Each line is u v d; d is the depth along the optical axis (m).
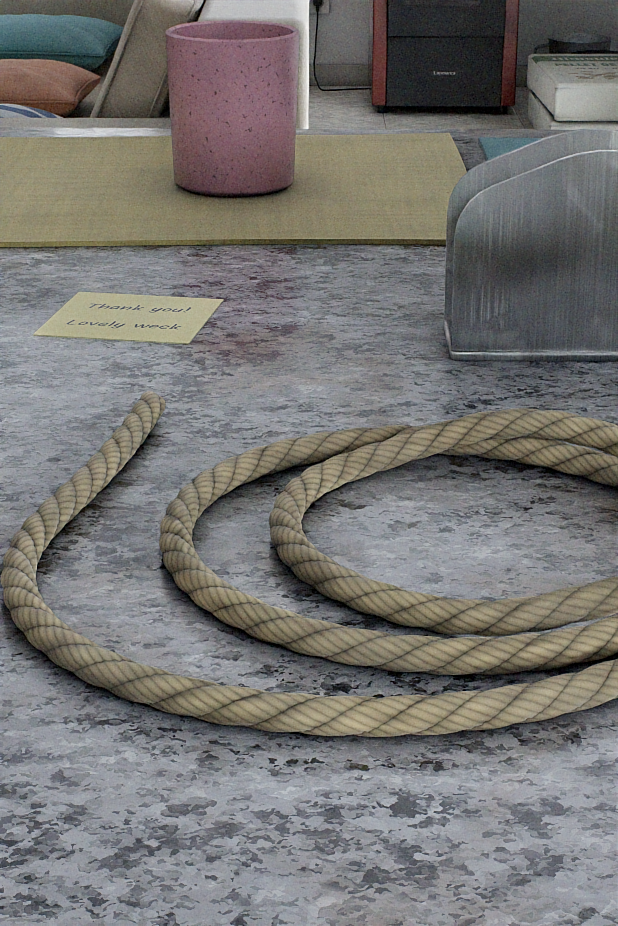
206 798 0.505
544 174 0.834
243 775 0.516
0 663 0.578
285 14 2.996
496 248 0.846
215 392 0.820
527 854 0.480
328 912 0.456
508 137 1.353
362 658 0.570
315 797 0.505
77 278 0.993
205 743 0.533
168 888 0.465
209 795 0.506
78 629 0.601
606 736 0.537
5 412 0.794
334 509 0.695
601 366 0.856
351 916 0.454
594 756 0.527
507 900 0.461
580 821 0.495
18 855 0.479
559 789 0.510
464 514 0.691
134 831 0.489
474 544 0.665
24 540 0.638
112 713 0.549
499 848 0.483
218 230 1.079
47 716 0.547
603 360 0.863
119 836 0.487
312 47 6.795
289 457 0.726
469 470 0.733
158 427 0.778
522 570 0.645
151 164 1.247
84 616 0.609
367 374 0.844
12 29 4.392
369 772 0.518
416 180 1.205
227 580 0.636
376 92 6.274
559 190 0.836
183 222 1.096
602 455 0.716
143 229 1.080
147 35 3.122
